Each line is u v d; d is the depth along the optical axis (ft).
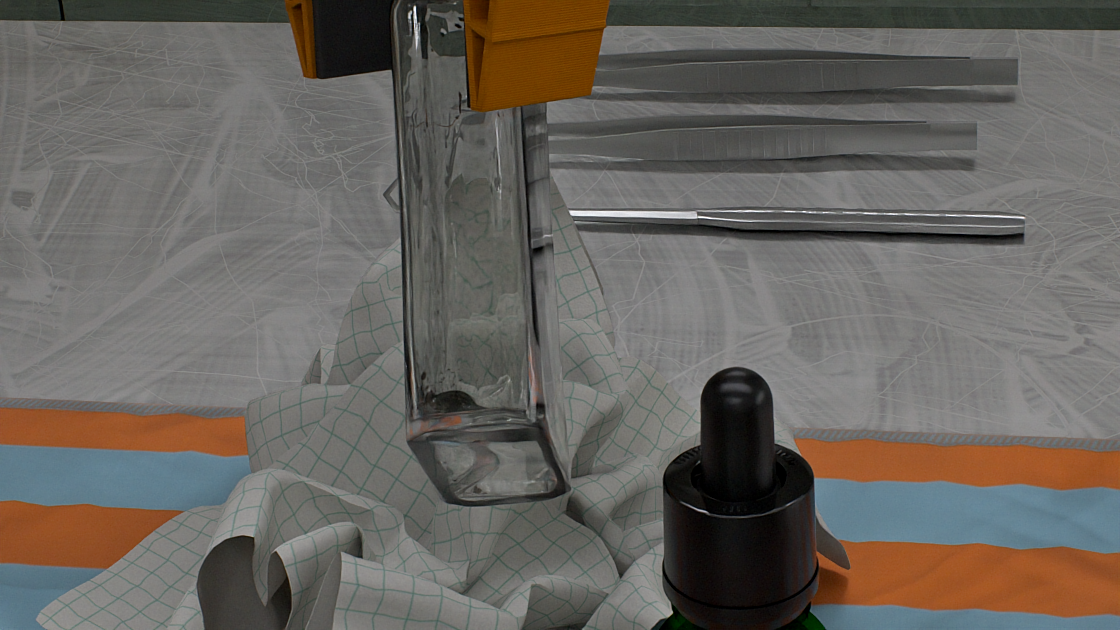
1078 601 1.553
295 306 1.968
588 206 2.102
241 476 1.738
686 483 1.213
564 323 1.557
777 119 2.173
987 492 1.669
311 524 1.464
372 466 1.539
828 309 1.917
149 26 2.533
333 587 1.407
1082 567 1.585
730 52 2.318
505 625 1.391
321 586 1.402
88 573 1.638
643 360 1.861
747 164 2.161
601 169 2.167
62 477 1.749
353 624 1.377
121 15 10.070
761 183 2.125
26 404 1.845
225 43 2.480
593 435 1.540
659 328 1.904
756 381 1.187
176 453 1.770
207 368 1.885
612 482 1.518
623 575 1.429
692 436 1.661
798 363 1.844
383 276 1.637
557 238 1.697
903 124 2.143
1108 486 1.668
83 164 2.235
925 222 2.012
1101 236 2.003
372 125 2.279
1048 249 1.987
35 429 1.811
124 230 2.108
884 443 1.732
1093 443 1.718
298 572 1.394
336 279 2.006
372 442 1.537
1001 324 1.881
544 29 1.270
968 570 1.589
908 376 1.819
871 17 9.573
